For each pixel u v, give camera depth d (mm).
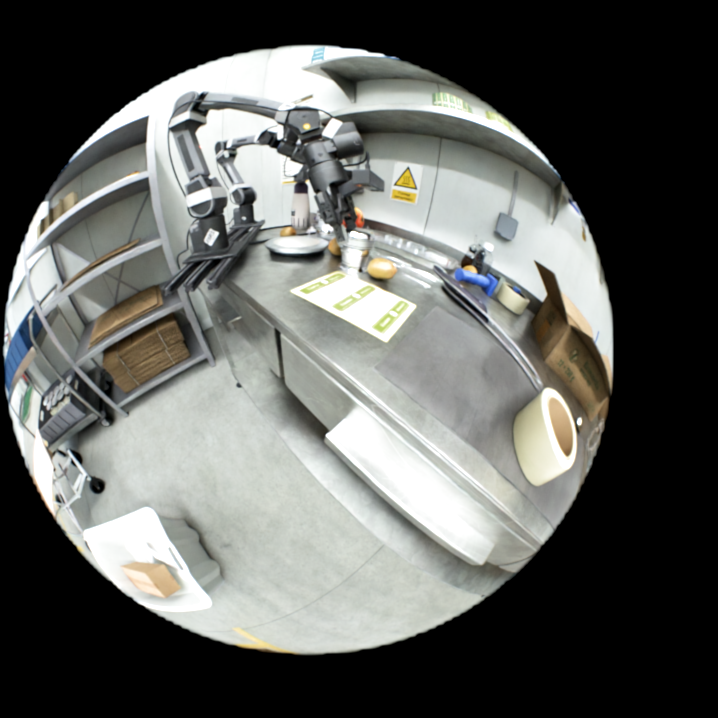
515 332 263
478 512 100
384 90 237
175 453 825
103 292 790
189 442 885
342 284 320
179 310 1315
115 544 269
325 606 325
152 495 625
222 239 376
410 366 188
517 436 111
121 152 319
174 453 823
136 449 783
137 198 634
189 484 721
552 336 189
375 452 197
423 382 173
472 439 125
